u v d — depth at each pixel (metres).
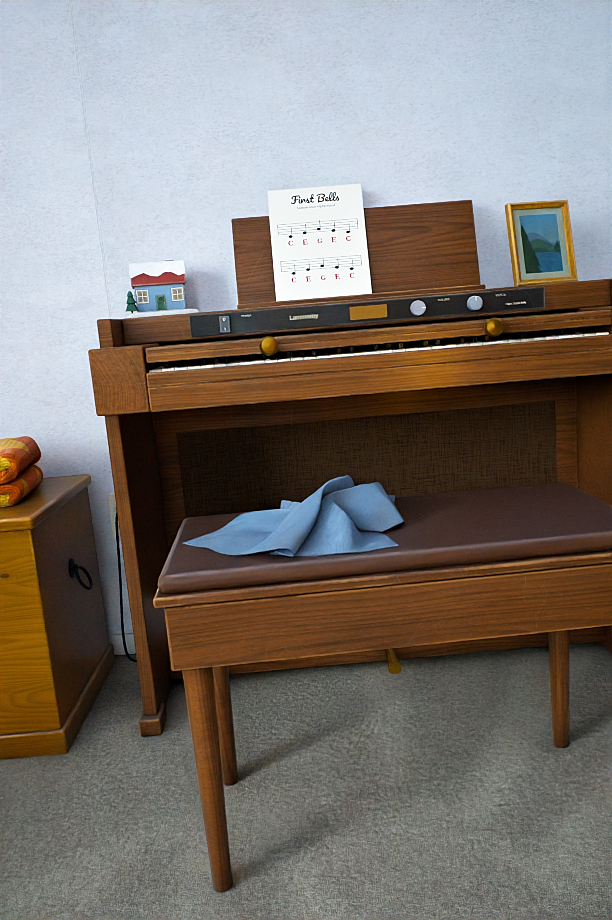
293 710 1.534
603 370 1.352
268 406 1.717
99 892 1.072
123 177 1.677
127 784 1.326
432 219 1.644
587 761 1.283
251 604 0.962
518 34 1.647
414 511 1.167
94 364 1.324
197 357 1.329
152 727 1.475
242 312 1.484
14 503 1.455
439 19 1.637
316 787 1.273
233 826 1.190
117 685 1.710
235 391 1.340
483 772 1.276
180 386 1.335
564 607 0.991
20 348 1.738
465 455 1.748
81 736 1.501
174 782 1.321
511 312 1.502
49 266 1.707
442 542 0.998
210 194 1.689
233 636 0.968
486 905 0.991
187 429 1.721
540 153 1.694
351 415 1.726
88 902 1.054
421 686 1.590
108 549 1.832
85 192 1.680
